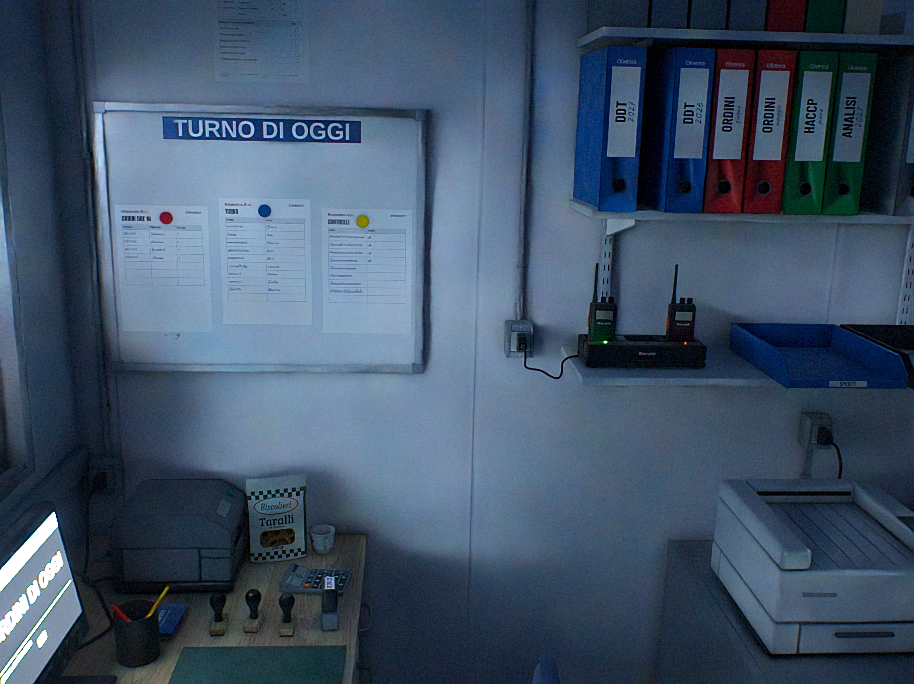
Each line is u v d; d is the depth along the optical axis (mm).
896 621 1883
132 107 1985
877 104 1899
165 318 2106
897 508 1946
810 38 1763
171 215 2048
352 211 2070
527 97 2027
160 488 2056
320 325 2129
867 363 2014
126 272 2076
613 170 1782
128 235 2056
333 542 2165
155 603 1699
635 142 1771
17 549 1470
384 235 2087
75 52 1955
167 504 1971
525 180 2070
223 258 2080
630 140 1769
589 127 1893
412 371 2161
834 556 1816
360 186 2058
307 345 2139
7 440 1875
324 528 2188
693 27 1755
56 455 2046
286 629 1804
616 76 1739
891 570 1766
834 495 2066
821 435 2193
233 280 2093
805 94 1758
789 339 2182
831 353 2134
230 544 1937
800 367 2000
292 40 1989
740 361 2064
